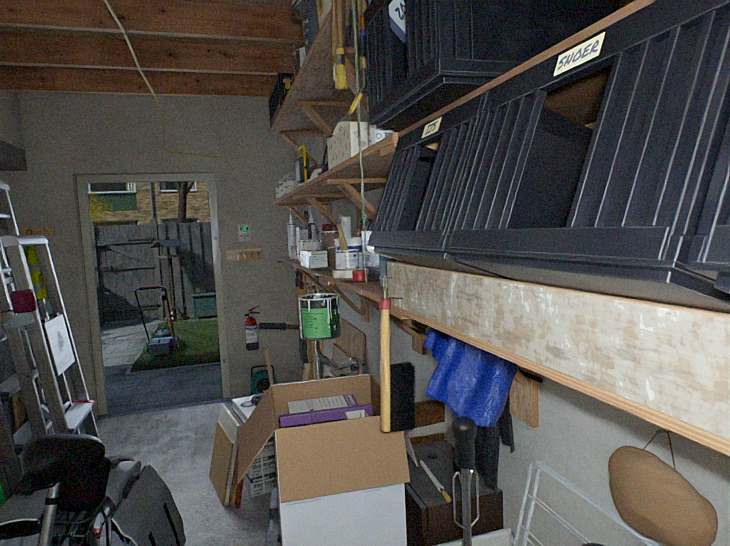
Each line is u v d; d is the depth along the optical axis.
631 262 0.343
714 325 0.379
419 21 0.746
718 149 0.326
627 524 0.969
